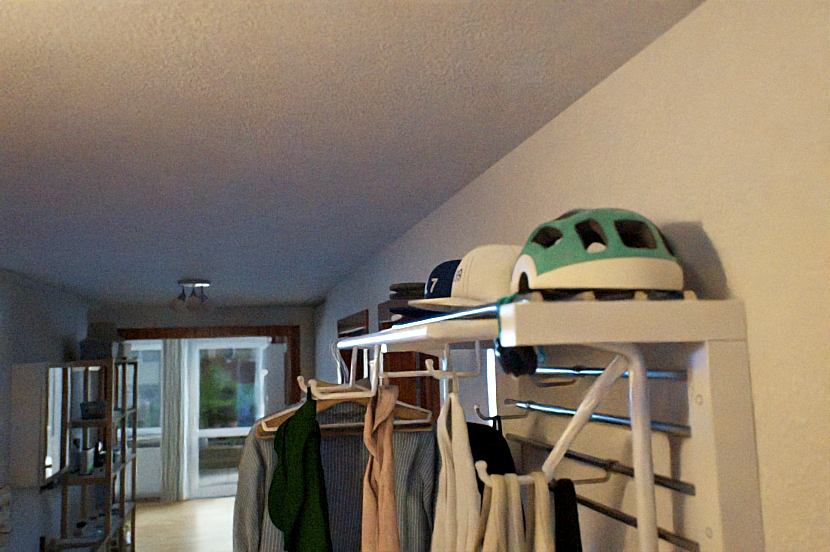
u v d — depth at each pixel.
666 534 1.013
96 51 1.084
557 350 1.438
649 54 1.114
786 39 0.840
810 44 0.806
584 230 0.948
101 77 1.182
